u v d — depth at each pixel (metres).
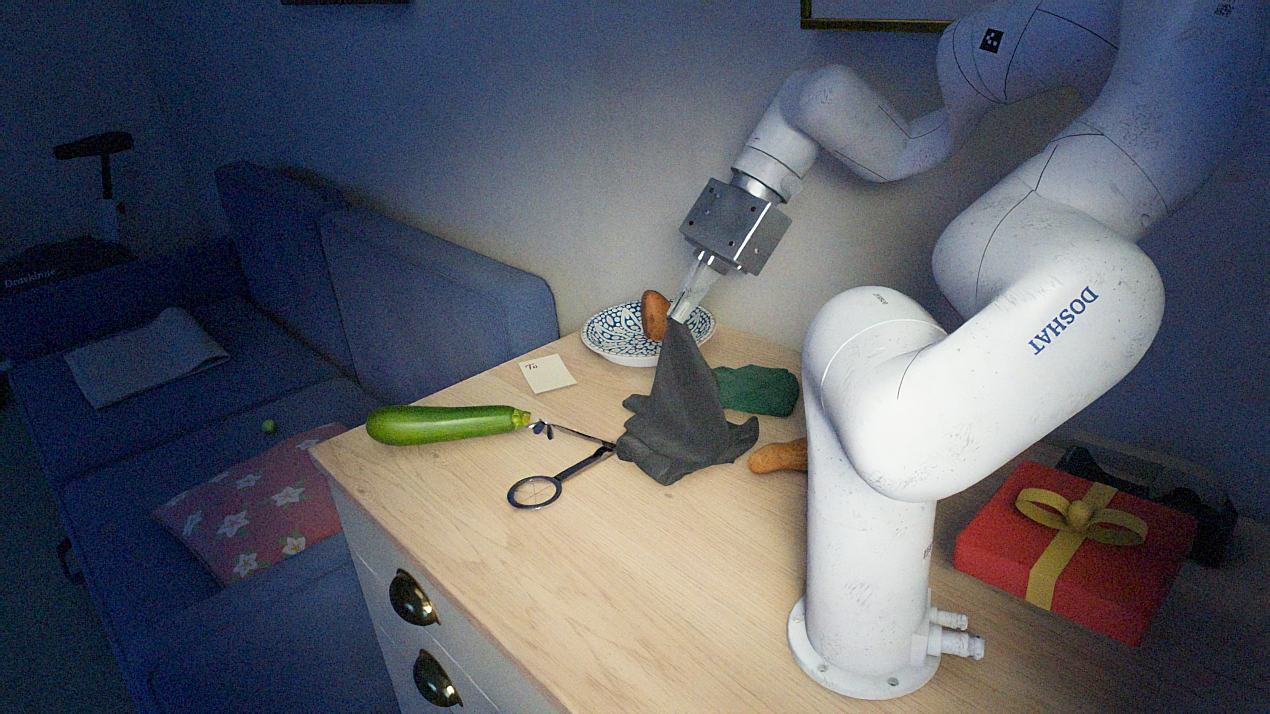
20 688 1.854
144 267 2.599
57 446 1.938
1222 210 0.737
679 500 0.895
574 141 1.438
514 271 1.528
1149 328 0.451
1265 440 0.777
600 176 1.418
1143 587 0.594
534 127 1.516
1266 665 0.642
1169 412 0.836
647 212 1.357
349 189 2.322
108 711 1.775
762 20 1.044
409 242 1.735
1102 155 0.494
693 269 0.937
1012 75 0.674
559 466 0.973
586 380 1.153
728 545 0.824
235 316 2.547
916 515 0.589
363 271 1.840
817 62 1.005
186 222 3.931
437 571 0.828
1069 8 0.620
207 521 1.469
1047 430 0.480
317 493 1.493
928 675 0.653
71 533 1.657
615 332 1.268
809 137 0.889
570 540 0.852
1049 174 0.509
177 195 3.871
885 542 0.594
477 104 1.638
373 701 1.332
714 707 0.655
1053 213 0.482
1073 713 0.621
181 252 2.668
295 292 2.328
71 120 3.517
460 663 0.908
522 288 1.468
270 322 2.509
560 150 1.480
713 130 1.178
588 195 1.465
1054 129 0.822
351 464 1.016
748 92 1.104
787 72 1.044
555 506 0.905
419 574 0.902
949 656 0.679
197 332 2.343
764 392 1.033
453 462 1.000
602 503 0.903
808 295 1.154
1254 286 0.739
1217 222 0.743
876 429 0.477
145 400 2.112
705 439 0.951
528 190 1.609
